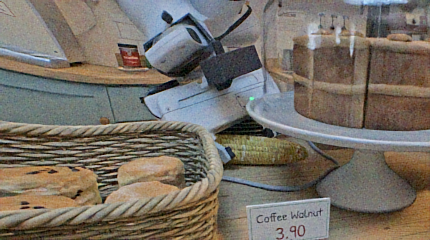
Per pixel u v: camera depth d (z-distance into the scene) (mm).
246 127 588
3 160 361
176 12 438
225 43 939
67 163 377
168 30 433
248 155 503
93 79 1443
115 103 1528
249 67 432
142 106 1582
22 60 1394
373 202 400
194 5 480
